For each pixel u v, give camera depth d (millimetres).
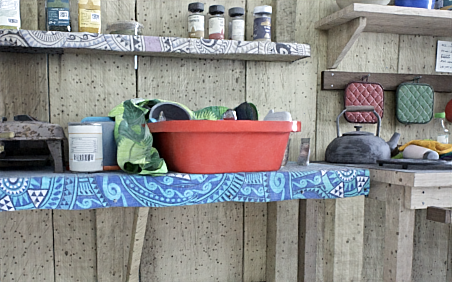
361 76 1454
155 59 1308
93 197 899
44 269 1290
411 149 1276
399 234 1018
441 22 1345
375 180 1072
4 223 1250
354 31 1292
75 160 958
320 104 1454
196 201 954
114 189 907
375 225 1553
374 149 1245
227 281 1435
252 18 1367
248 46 1251
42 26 1223
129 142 1019
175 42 1197
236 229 1425
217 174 963
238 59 1353
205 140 927
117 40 1162
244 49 1247
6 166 1236
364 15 1264
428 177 958
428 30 1445
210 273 1418
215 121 901
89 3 1145
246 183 976
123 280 1276
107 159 1189
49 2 1126
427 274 1629
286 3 1348
